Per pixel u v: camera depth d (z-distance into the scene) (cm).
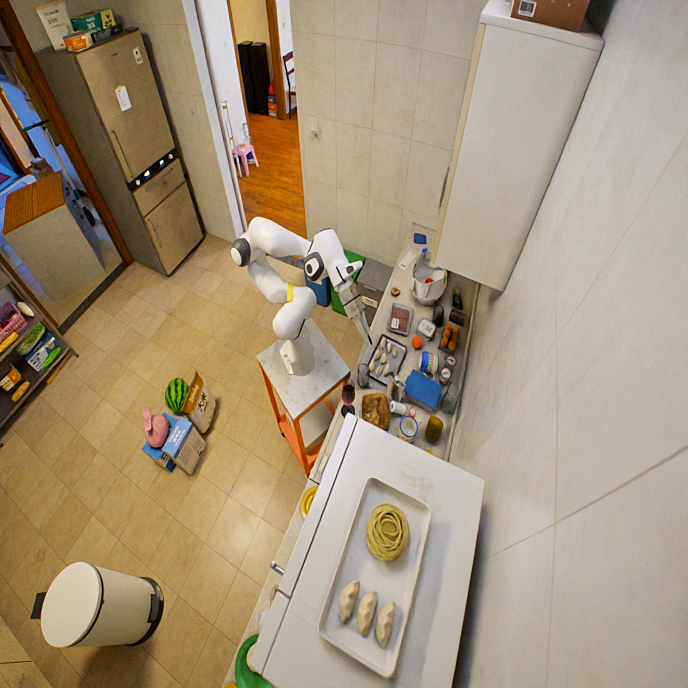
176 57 237.6
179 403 234.9
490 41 73.8
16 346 229.9
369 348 177.5
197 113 265.2
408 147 207.5
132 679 155.0
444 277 187.0
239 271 333.4
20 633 160.9
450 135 190.5
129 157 243.6
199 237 348.7
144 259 325.2
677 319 27.4
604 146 53.9
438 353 176.2
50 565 182.1
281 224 377.7
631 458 29.1
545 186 88.8
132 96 230.3
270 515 207.2
